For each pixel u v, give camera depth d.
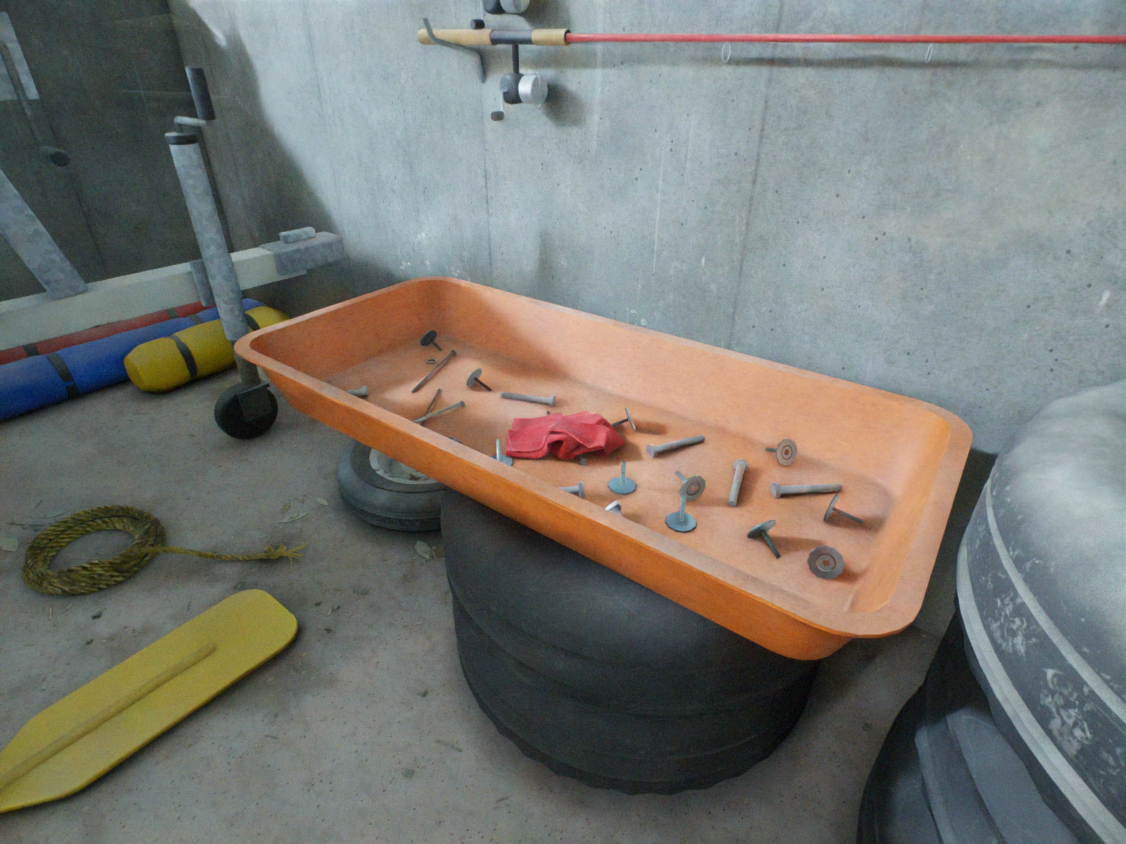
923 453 0.782
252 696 0.959
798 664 0.706
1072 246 0.744
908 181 0.828
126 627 1.074
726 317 1.085
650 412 0.993
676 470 0.855
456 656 1.023
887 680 0.985
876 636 0.485
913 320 0.891
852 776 0.854
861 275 0.913
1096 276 0.741
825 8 0.814
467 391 1.053
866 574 0.677
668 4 0.943
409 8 1.288
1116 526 0.404
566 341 1.090
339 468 1.342
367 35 1.402
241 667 0.982
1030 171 0.743
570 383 1.079
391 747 0.889
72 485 1.426
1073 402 0.558
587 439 0.884
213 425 1.656
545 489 0.643
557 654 0.679
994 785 0.490
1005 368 0.839
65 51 1.794
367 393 1.043
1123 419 0.515
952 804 0.540
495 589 0.706
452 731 0.910
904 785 0.664
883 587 0.566
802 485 0.807
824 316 0.972
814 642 0.549
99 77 1.871
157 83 1.984
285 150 1.819
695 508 0.783
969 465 0.918
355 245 1.772
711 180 1.007
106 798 0.828
